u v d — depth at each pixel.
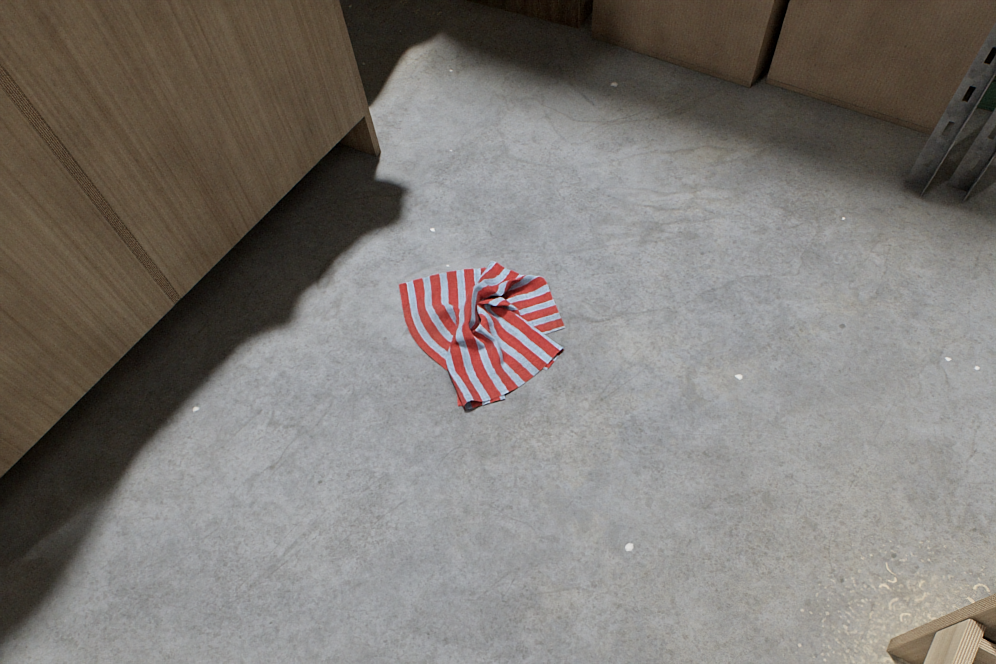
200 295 1.110
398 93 1.284
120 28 0.753
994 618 0.588
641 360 0.967
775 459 0.879
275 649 0.838
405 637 0.828
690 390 0.937
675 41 1.204
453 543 0.875
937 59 1.010
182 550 0.911
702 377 0.945
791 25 1.093
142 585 0.895
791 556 0.822
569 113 1.211
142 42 0.780
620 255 1.056
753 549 0.831
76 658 0.860
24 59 0.691
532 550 0.860
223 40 0.862
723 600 0.807
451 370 0.974
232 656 0.840
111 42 0.752
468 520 0.887
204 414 1.005
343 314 1.062
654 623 0.804
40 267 0.805
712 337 0.972
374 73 1.318
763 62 1.178
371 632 0.835
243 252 1.143
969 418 0.876
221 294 1.107
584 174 1.141
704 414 0.919
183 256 0.967
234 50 0.881
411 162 1.197
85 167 0.793
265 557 0.894
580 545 0.856
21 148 0.727
